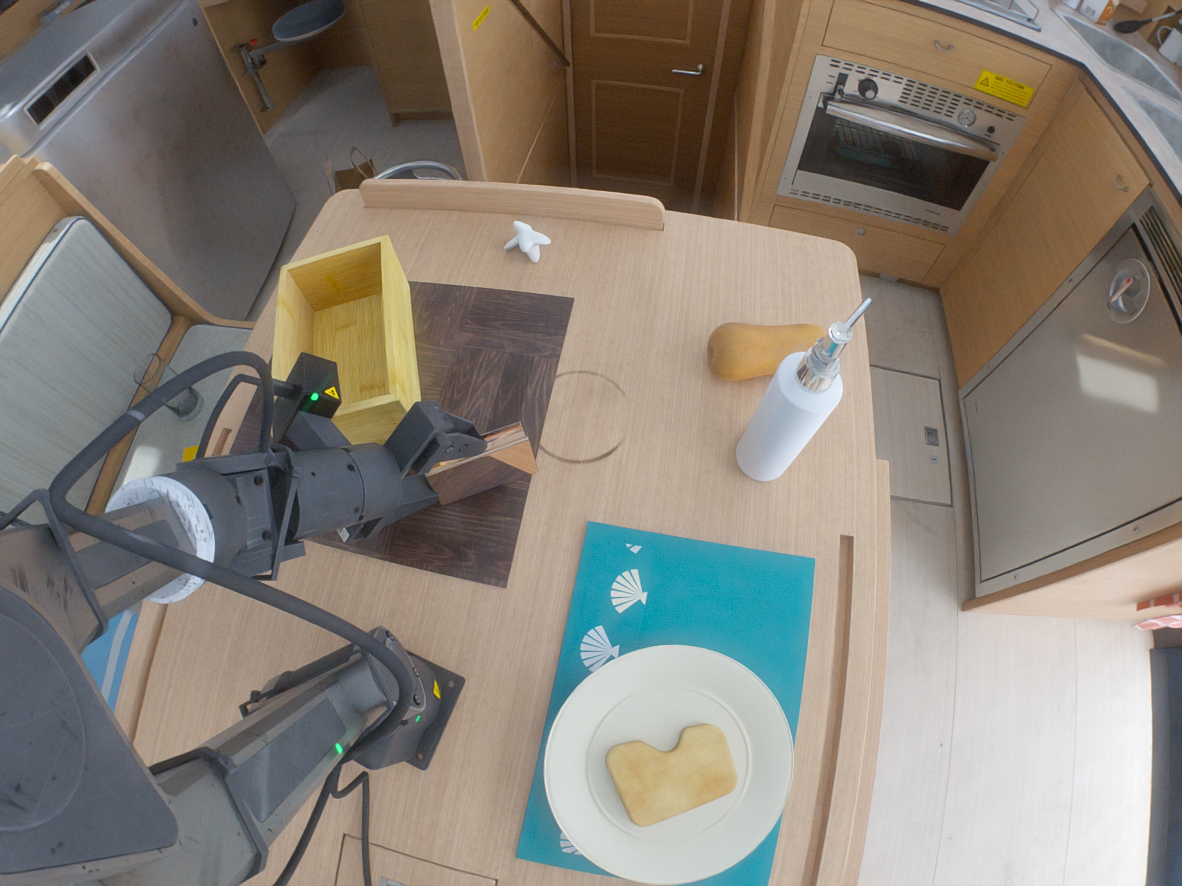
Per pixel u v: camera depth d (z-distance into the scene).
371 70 2.243
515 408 0.541
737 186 1.751
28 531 0.103
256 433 0.536
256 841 0.128
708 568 0.468
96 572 0.131
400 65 1.714
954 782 0.960
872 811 0.954
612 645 0.441
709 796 0.368
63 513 0.114
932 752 0.998
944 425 1.361
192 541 0.202
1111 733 0.947
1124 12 0.921
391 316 0.487
